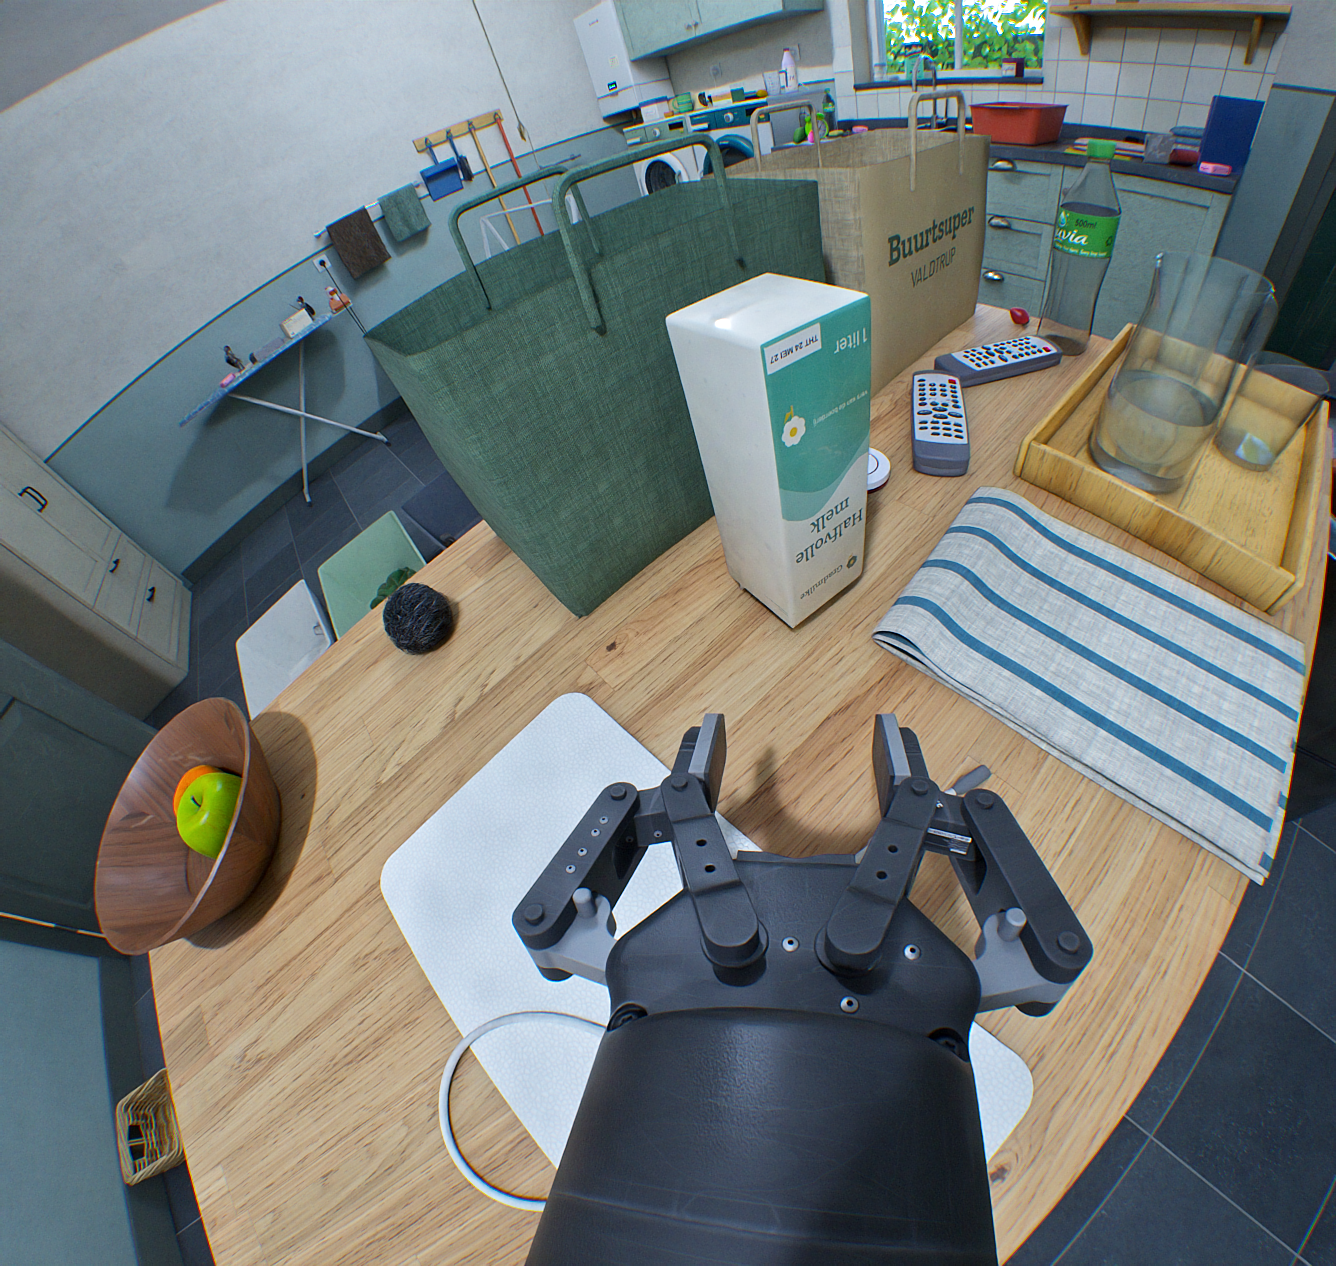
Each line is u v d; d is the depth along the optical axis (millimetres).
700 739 176
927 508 399
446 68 1994
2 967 809
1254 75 765
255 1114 231
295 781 396
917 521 394
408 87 1955
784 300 208
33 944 940
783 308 202
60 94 989
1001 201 1466
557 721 363
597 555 386
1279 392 341
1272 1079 501
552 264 390
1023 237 1511
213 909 281
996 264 1674
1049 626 306
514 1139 211
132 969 1210
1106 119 1228
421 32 1781
